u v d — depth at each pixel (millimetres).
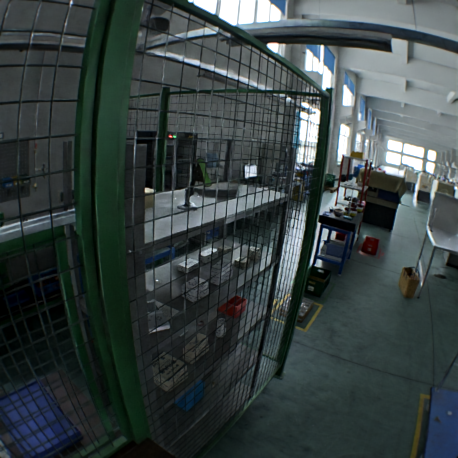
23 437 374
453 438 1094
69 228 867
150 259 2147
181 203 1107
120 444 670
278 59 921
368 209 7029
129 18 398
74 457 566
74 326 541
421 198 12845
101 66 402
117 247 541
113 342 578
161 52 2494
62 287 508
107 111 440
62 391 846
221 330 1377
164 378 996
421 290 3506
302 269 1892
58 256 484
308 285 3603
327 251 4471
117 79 433
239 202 1204
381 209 6824
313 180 1616
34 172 2595
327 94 1505
